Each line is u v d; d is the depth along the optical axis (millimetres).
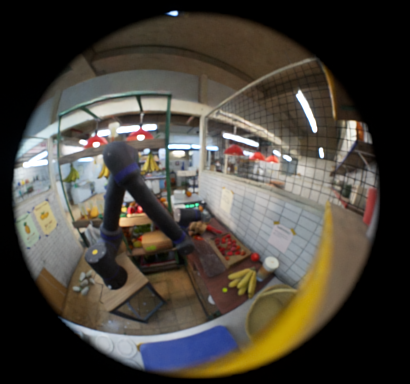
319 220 213
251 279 312
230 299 298
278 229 418
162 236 1017
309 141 2220
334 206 127
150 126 1310
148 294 766
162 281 981
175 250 1073
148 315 464
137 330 306
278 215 423
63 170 2321
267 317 160
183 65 745
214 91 1069
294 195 357
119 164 279
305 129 1978
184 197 1244
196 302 744
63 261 443
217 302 291
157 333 337
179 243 488
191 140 3856
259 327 129
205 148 1256
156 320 479
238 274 353
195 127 2949
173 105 937
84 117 528
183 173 1267
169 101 578
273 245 438
